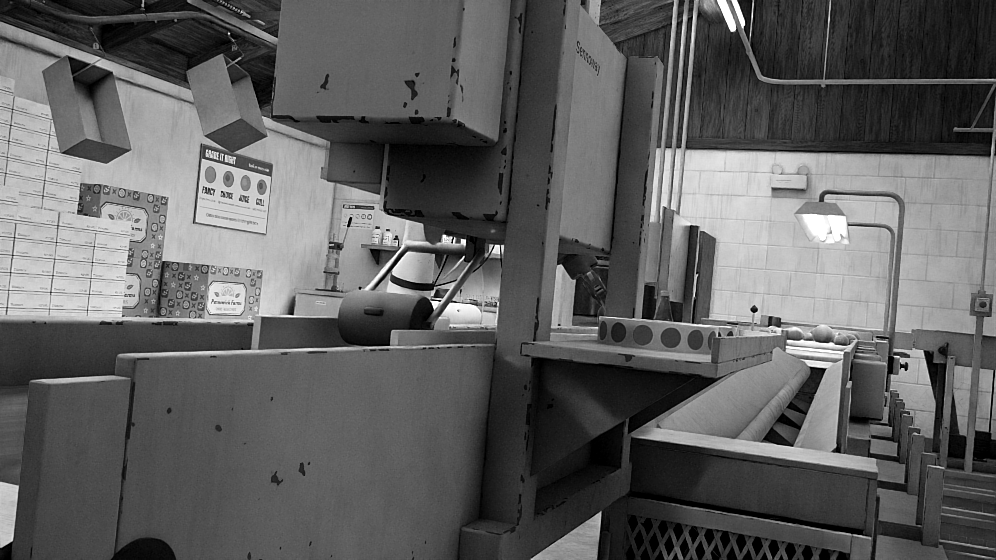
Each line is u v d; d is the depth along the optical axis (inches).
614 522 46.94
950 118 281.00
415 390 26.54
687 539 45.71
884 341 158.01
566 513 36.28
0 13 218.51
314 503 21.98
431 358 27.36
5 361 28.11
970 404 217.36
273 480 20.35
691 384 43.98
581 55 38.56
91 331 31.16
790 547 47.31
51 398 14.57
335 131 31.40
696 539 45.53
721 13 303.20
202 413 17.96
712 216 304.60
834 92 294.02
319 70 29.85
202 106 223.31
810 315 291.33
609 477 42.30
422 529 27.69
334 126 30.42
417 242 42.98
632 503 46.65
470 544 30.10
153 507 16.90
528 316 31.49
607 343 33.87
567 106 32.52
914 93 285.20
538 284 31.42
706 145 305.83
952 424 244.72
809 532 43.44
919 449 77.07
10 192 184.19
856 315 286.27
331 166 34.79
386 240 341.93
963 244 276.25
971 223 275.78
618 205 45.14
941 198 279.22
